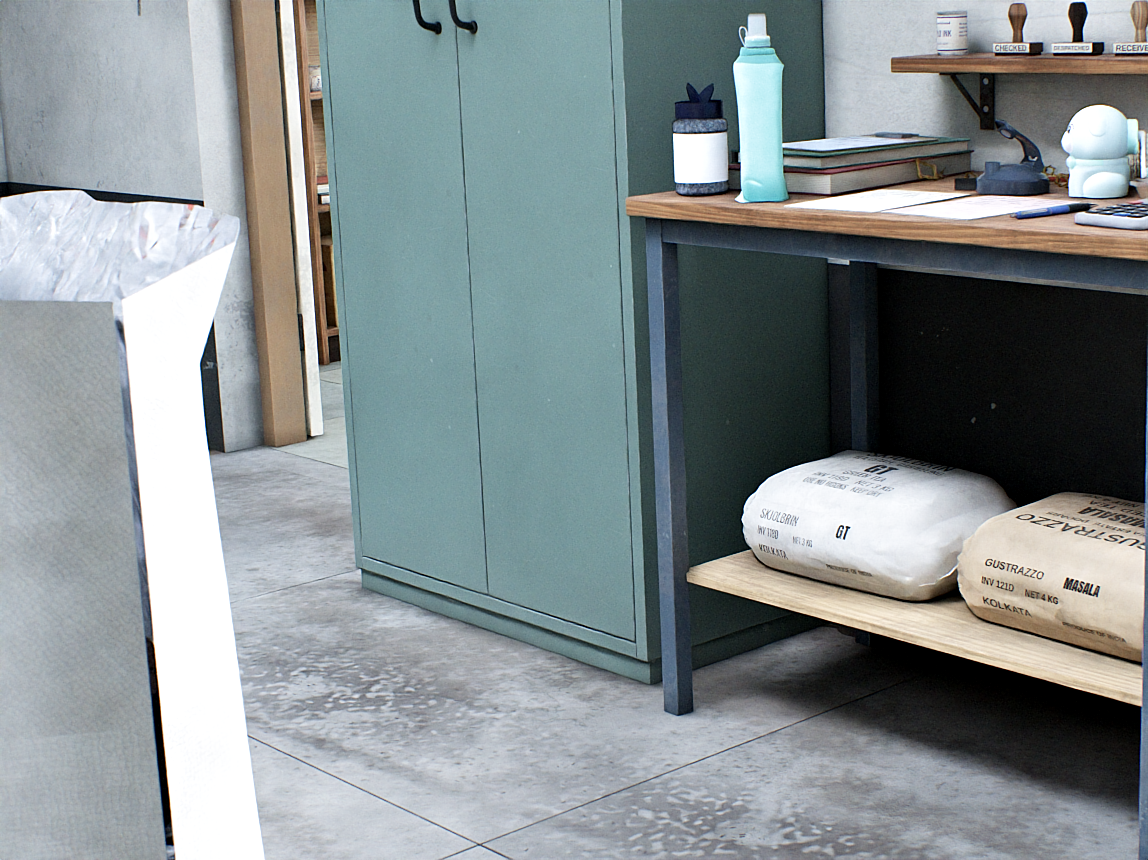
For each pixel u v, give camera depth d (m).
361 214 3.474
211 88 4.671
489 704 3.068
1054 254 2.326
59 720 0.773
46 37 5.161
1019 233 2.327
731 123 3.061
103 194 5.071
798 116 3.152
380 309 3.480
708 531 3.147
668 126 2.978
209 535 0.816
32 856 0.781
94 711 0.775
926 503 2.758
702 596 3.158
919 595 2.746
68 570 0.763
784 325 3.195
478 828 2.619
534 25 3.039
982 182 2.650
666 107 2.971
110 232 0.948
